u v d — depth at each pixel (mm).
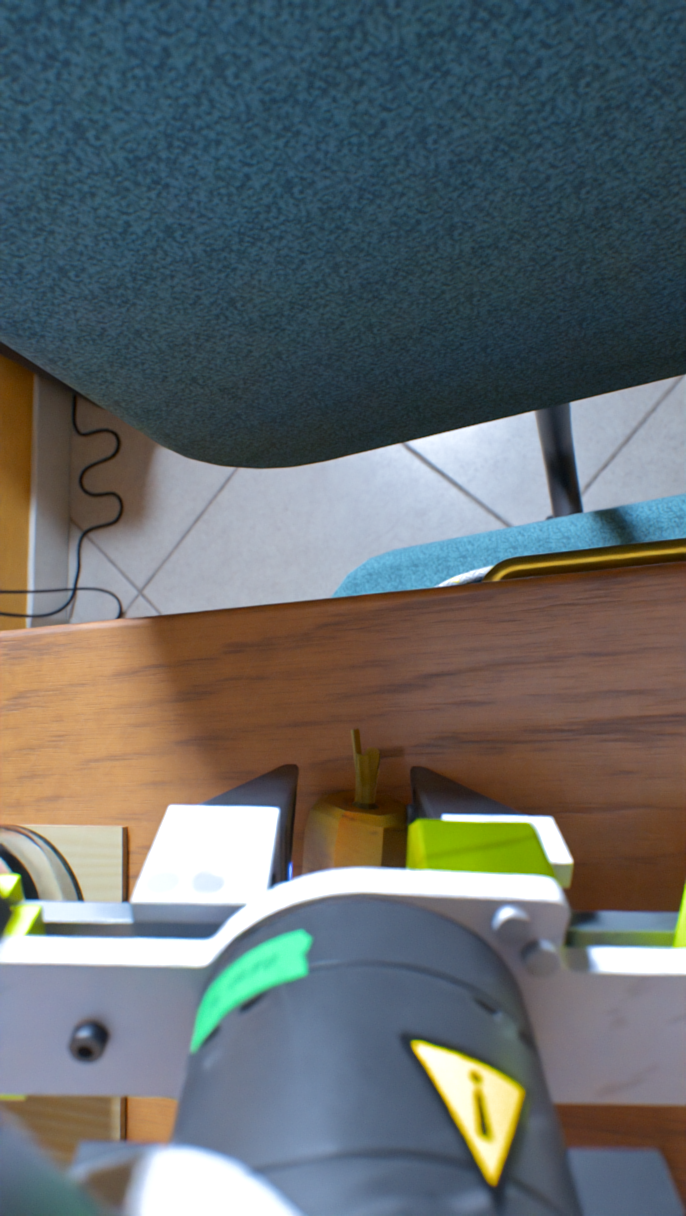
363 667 223
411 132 168
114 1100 228
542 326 259
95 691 256
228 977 102
